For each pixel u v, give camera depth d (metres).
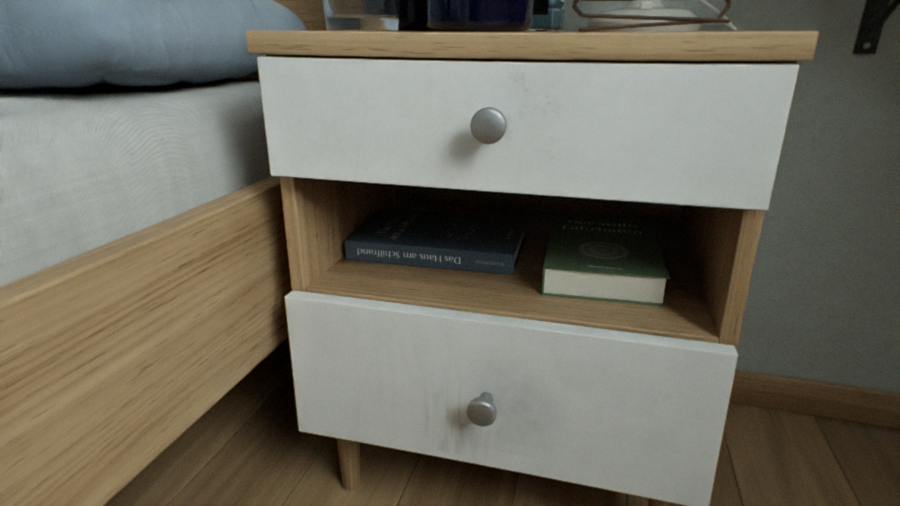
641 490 0.584
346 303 0.601
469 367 0.587
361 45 0.499
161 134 0.563
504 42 0.468
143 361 0.485
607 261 0.619
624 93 0.460
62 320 0.409
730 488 0.768
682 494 0.573
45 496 0.412
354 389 0.635
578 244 0.668
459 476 0.783
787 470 0.801
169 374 0.516
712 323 0.558
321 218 0.653
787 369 0.910
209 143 0.622
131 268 0.463
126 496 0.753
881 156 0.779
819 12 0.743
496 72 0.480
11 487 0.387
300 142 0.549
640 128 0.466
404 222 0.761
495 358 0.575
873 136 0.774
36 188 0.443
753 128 0.446
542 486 0.767
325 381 0.642
